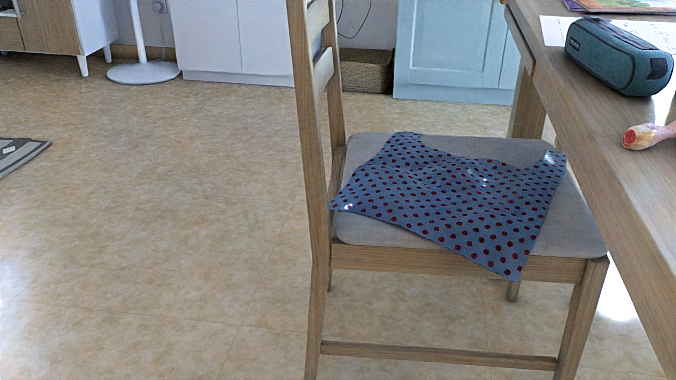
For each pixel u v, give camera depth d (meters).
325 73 1.156
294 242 1.730
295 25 0.803
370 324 1.426
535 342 1.382
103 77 3.015
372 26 3.030
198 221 1.824
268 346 1.357
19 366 1.299
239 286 1.547
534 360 1.082
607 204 0.543
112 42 3.294
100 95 2.785
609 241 0.529
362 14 3.008
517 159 1.196
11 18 2.862
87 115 2.566
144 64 3.036
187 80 2.999
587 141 0.608
